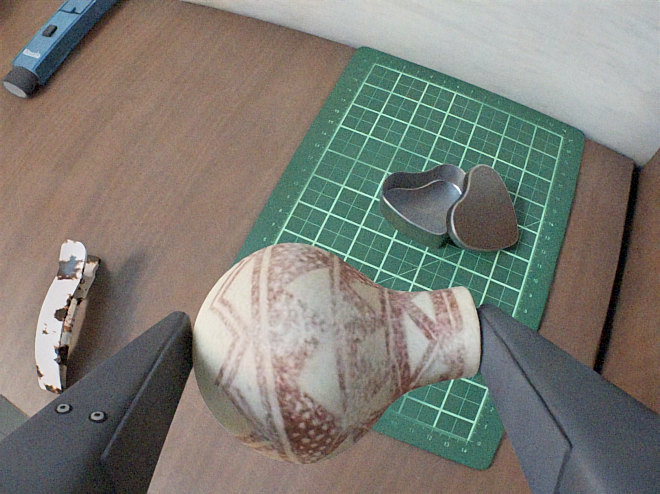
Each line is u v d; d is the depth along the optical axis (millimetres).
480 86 463
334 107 448
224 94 456
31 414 337
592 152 440
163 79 464
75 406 92
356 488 328
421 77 464
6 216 404
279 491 326
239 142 435
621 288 399
